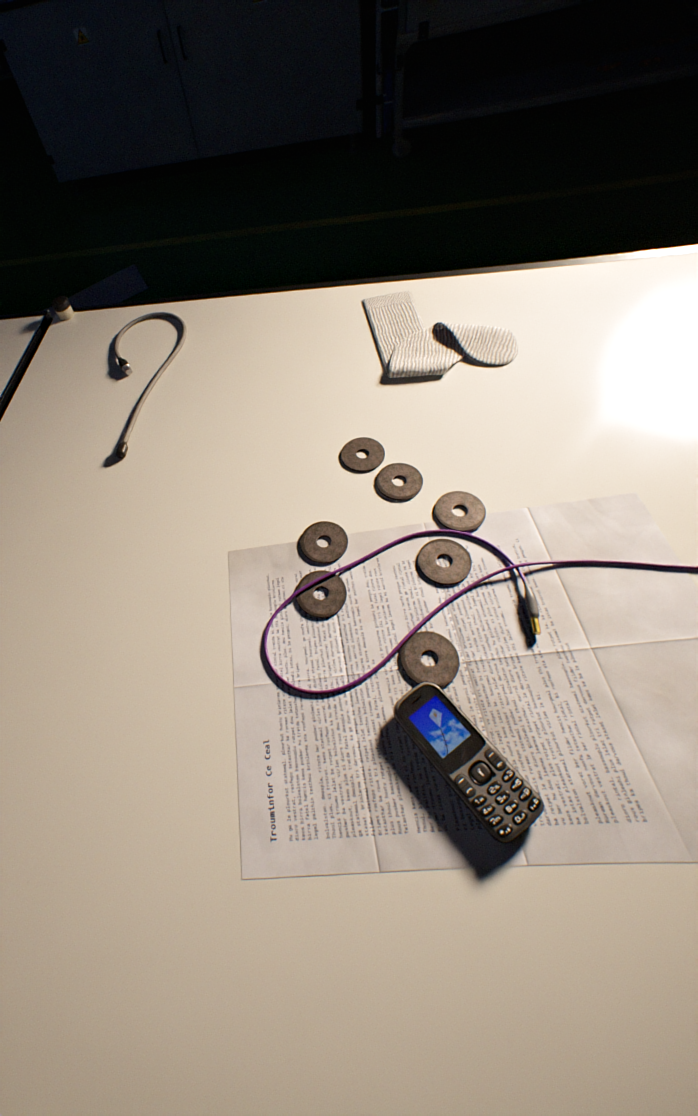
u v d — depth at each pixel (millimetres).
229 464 704
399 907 410
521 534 563
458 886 410
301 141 3176
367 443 673
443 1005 376
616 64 2711
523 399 666
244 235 2909
